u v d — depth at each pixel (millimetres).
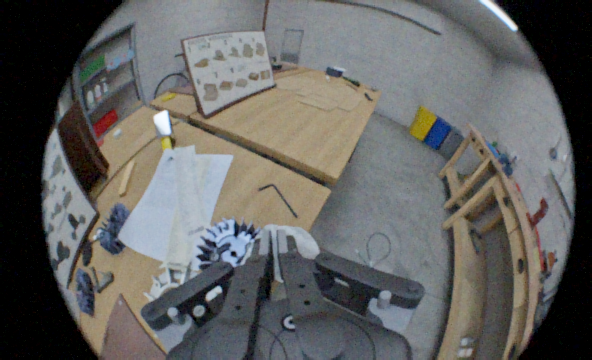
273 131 467
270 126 483
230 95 534
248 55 520
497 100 1021
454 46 1185
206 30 1480
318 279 82
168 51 1197
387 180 1633
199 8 991
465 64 1286
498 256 752
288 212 310
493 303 528
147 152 347
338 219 1257
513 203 467
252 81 601
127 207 233
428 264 1093
